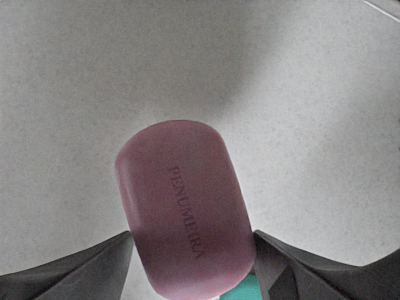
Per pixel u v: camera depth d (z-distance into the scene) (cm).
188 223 12.5
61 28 22.1
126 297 23.8
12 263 23.3
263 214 23.7
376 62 23.1
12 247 23.2
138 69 22.5
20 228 23.1
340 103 23.3
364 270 5.8
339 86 23.2
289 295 9.6
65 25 22.1
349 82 23.2
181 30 22.4
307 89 23.1
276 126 23.2
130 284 23.7
